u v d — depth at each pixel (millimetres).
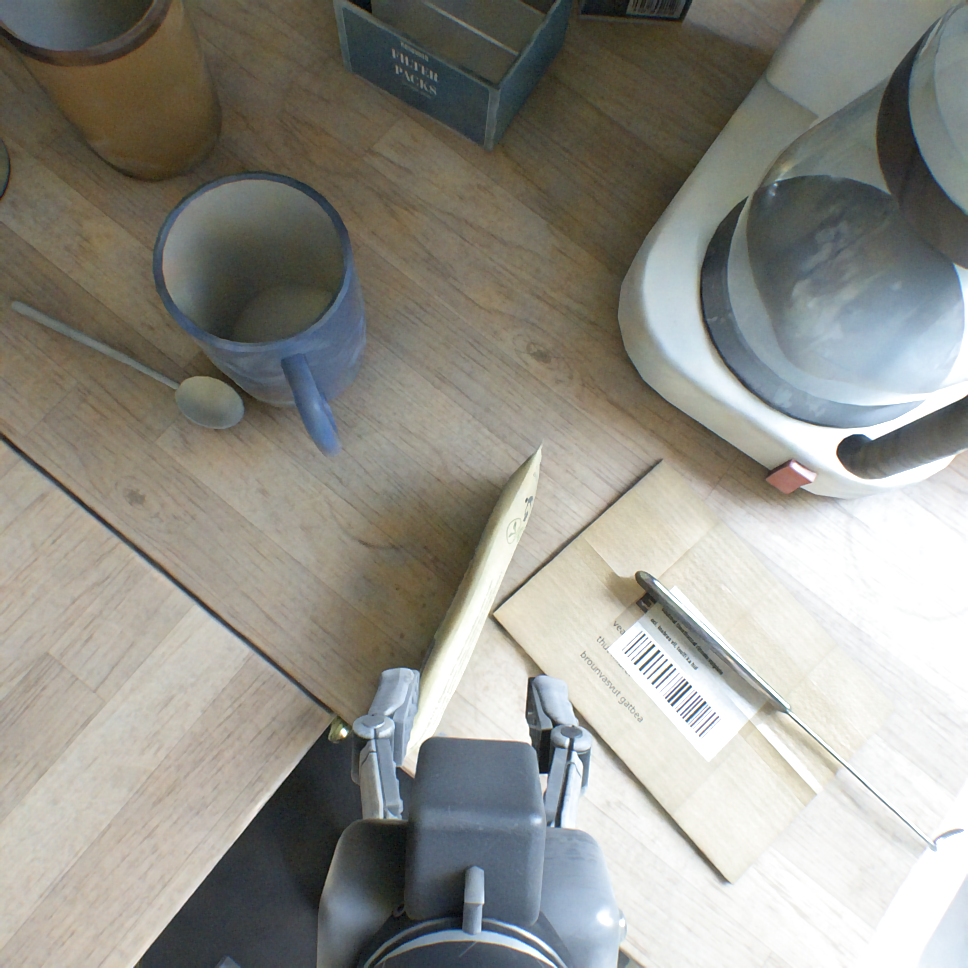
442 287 395
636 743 353
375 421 379
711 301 352
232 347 282
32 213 387
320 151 405
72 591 352
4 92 399
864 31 325
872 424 346
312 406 292
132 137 353
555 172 413
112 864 331
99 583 354
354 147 407
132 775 339
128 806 336
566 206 409
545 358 391
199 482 366
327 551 364
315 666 354
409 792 1186
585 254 404
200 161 393
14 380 370
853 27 327
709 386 348
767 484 387
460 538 370
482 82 363
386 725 197
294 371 292
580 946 121
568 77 425
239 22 417
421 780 121
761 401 348
